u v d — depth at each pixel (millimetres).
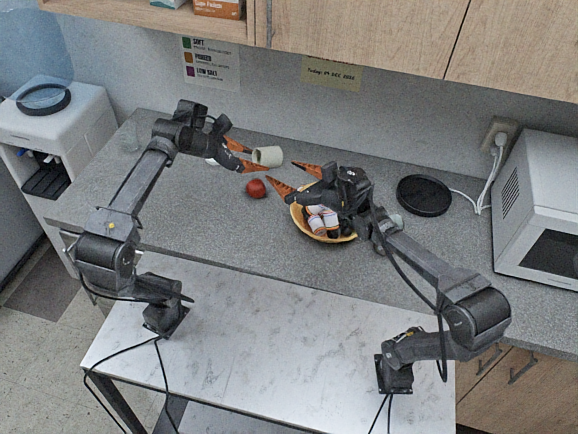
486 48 923
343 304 1143
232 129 1670
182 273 1188
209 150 972
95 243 724
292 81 1479
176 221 1358
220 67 1512
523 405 1468
